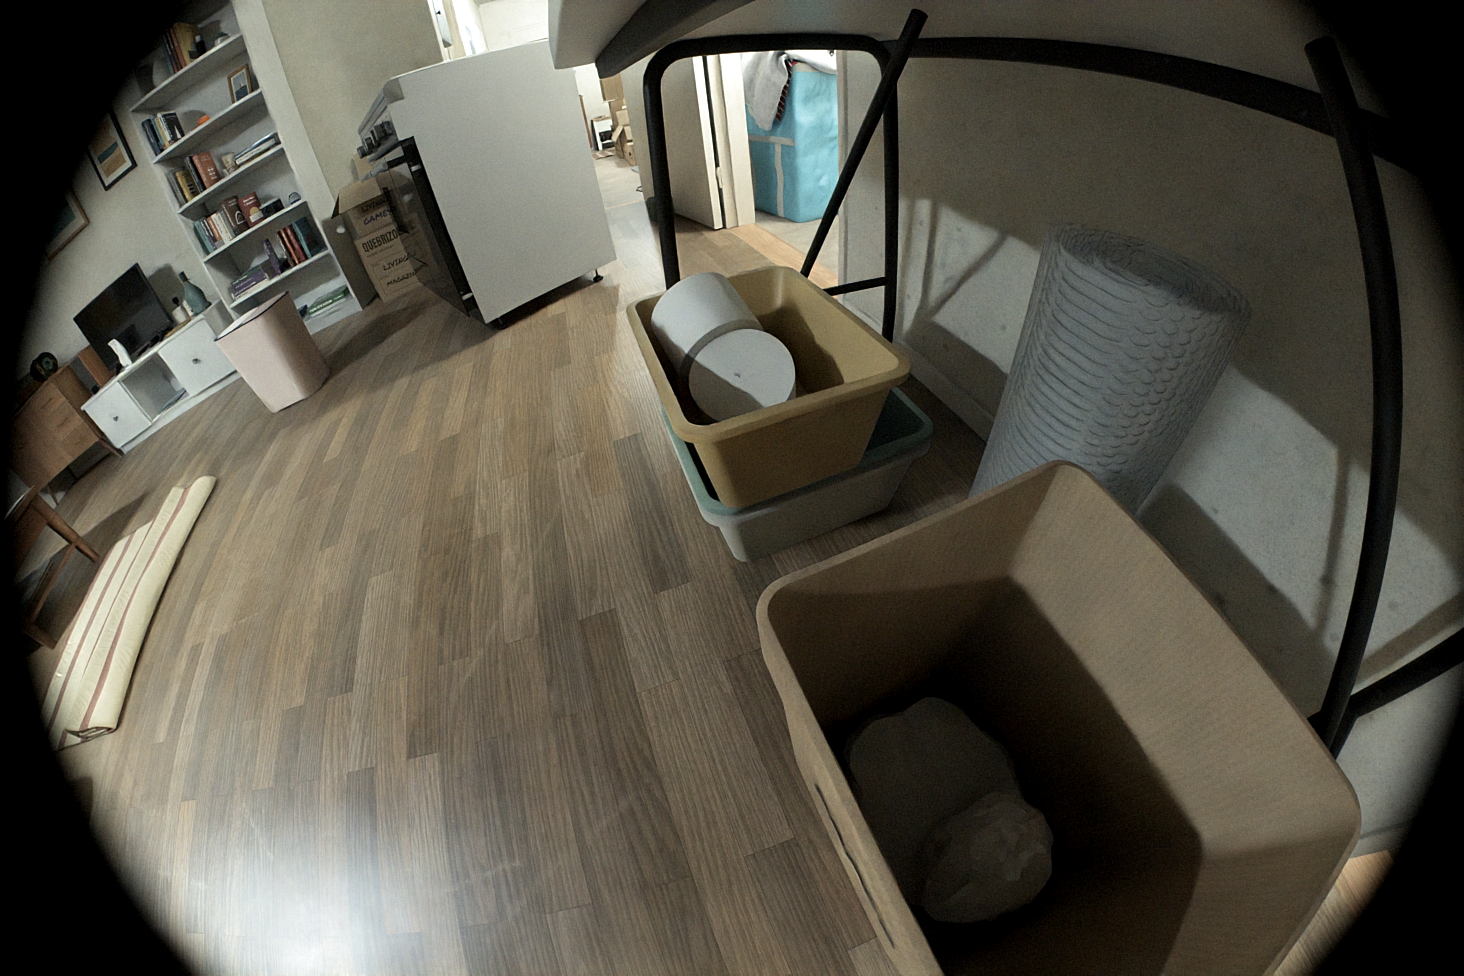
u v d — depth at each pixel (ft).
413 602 2.394
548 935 1.265
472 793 1.661
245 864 1.224
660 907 1.360
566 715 1.926
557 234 4.644
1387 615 0.756
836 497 2.248
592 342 4.282
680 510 2.726
